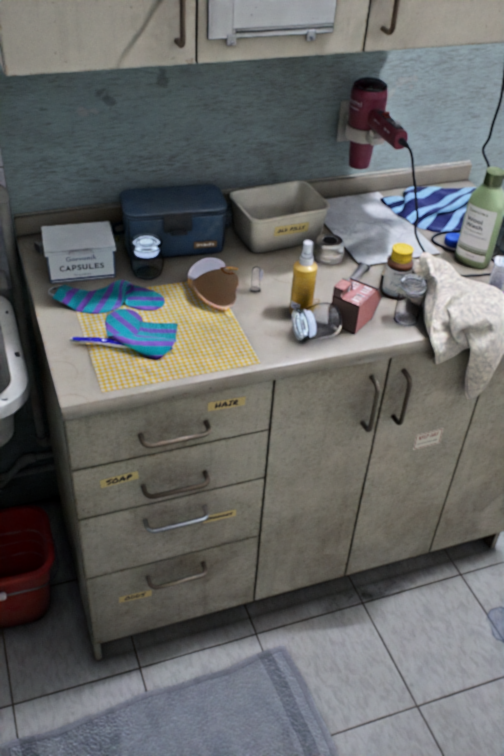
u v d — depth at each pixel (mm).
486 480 2022
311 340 1552
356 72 1826
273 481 1729
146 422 1488
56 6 1173
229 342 1530
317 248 1752
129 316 1573
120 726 1843
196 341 1527
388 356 1572
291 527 1861
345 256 1793
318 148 1918
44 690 1906
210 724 1858
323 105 1850
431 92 1927
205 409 1520
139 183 1816
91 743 1809
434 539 2119
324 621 2092
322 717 1894
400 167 2035
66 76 1612
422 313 1641
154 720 1858
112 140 1730
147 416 1480
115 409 1416
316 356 1516
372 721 1896
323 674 1978
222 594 1939
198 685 1929
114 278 1676
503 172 1658
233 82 1741
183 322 1570
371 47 1385
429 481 1936
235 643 2029
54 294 1588
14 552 2094
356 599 2149
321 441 1699
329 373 1574
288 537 1882
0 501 2297
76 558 1942
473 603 2159
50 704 1882
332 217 1910
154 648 2006
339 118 1879
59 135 1683
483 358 1610
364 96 1744
